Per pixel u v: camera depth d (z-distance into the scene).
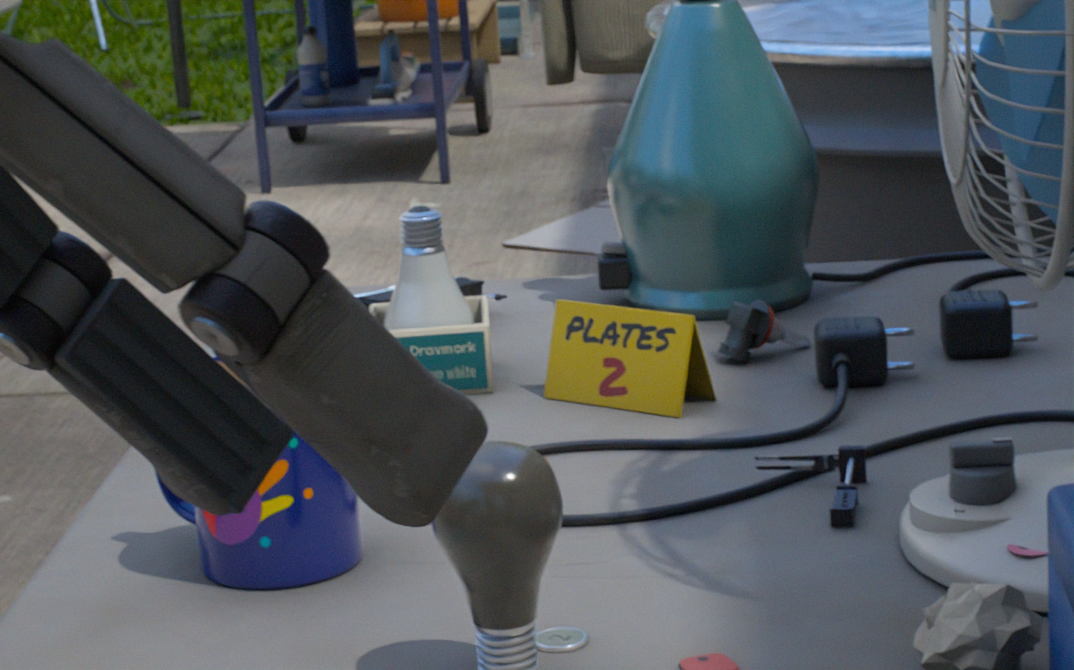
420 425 0.307
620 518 1.240
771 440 1.352
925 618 1.021
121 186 0.286
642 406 1.428
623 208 1.635
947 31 1.072
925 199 1.935
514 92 7.335
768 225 1.609
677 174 1.598
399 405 0.304
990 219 1.063
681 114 1.603
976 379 1.450
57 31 9.413
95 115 0.285
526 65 7.854
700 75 1.603
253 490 0.349
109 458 3.955
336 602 1.159
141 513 1.309
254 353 0.291
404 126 6.875
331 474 1.180
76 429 4.131
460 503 1.011
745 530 1.220
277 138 6.821
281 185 6.139
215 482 0.346
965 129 1.052
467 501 1.009
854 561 1.167
